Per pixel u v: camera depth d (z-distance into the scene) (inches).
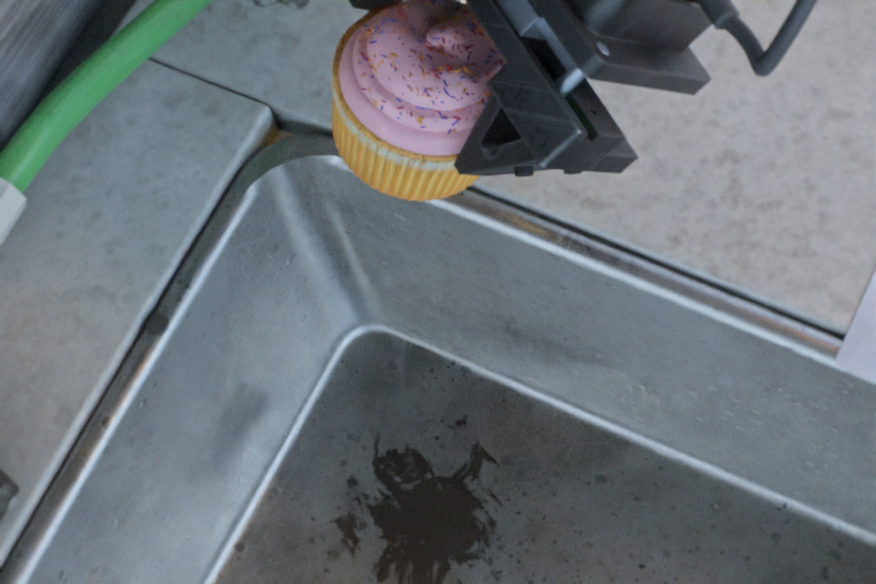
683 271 23.97
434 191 23.04
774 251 23.75
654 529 28.30
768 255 23.73
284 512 29.32
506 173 22.22
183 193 25.44
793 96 24.69
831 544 27.76
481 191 24.94
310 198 26.47
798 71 24.84
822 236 23.73
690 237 24.01
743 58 25.05
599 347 26.53
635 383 27.10
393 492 29.17
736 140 24.52
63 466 24.06
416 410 29.75
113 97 26.32
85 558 24.73
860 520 27.50
